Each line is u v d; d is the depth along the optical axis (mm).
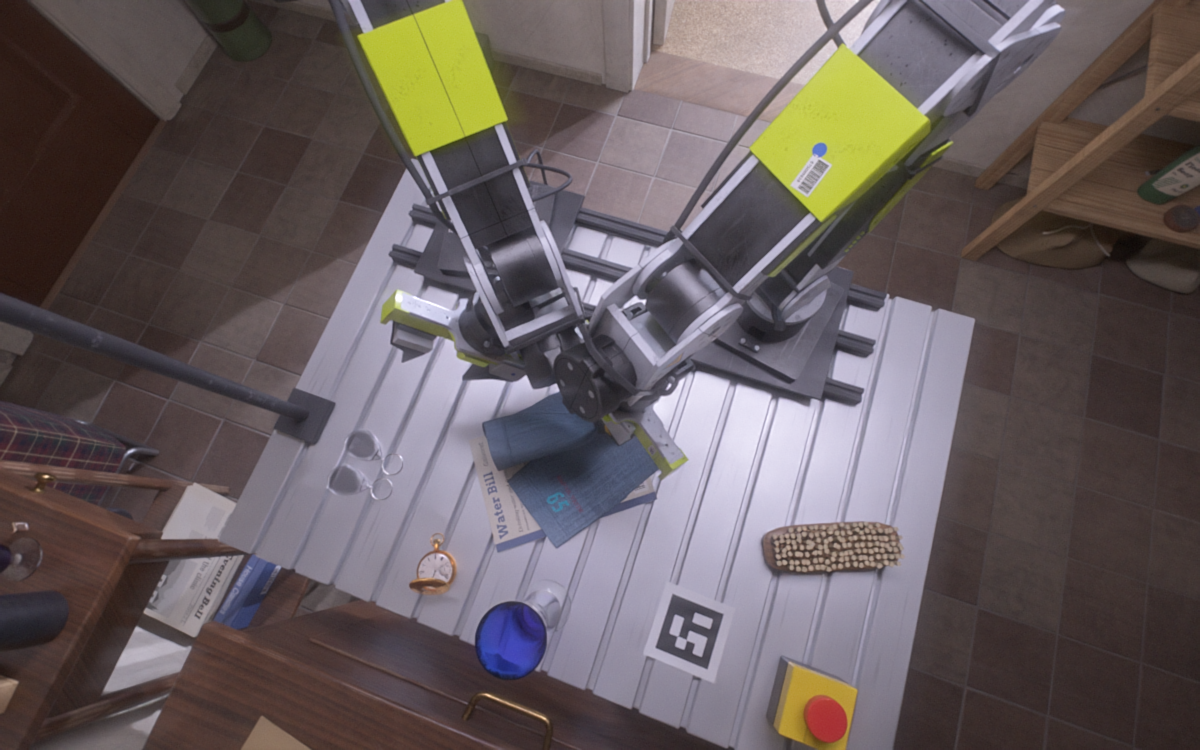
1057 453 1534
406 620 983
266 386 1699
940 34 293
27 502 812
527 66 1969
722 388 708
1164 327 1615
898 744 1365
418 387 732
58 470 1123
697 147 1857
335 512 689
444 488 691
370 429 716
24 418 1301
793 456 681
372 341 749
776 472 677
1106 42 1297
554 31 1799
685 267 389
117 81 1823
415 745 613
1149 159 1430
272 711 629
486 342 516
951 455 1545
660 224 1784
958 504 1509
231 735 625
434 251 752
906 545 647
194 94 2019
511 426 632
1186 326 1612
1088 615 1421
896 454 676
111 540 791
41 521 803
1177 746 1336
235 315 1769
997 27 281
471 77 360
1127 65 1328
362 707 626
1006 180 1747
